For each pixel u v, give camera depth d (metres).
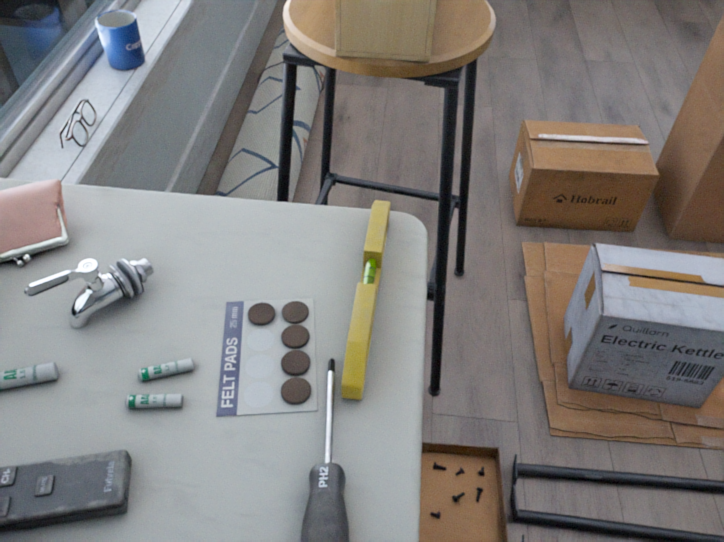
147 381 0.536
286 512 0.463
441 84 0.950
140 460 0.488
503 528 1.194
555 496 1.251
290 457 0.492
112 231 0.660
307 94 2.042
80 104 1.261
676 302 1.235
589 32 2.594
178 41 1.612
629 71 2.387
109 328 0.574
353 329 0.528
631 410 1.367
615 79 2.346
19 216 0.623
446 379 1.430
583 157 1.674
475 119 2.149
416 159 1.989
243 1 2.242
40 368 0.526
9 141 1.153
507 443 1.326
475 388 1.416
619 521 1.222
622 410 1.367
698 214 1.694
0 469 0.458
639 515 1.231
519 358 1.475
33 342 0.561
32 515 0.439
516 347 1.497
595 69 2.393
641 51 2.493
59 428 0.505
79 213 0.677
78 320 0.566
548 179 1.665
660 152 2.041
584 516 1.226
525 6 2.747
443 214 1.093
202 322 0.581
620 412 1.368
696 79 1.686
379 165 1.964
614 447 1.327
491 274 1.657
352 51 0.916
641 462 1.306
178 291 0.606
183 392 0.530
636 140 1.715
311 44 0.950
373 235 0.607
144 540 0.448
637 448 1.327
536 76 2.350
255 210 0.688
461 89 2.278
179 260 0.634
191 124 1.802
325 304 0.599
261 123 1.926
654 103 2.239
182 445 0.497
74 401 0.522
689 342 1.236
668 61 2.442
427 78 0.948
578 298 1.410
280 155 1.101
